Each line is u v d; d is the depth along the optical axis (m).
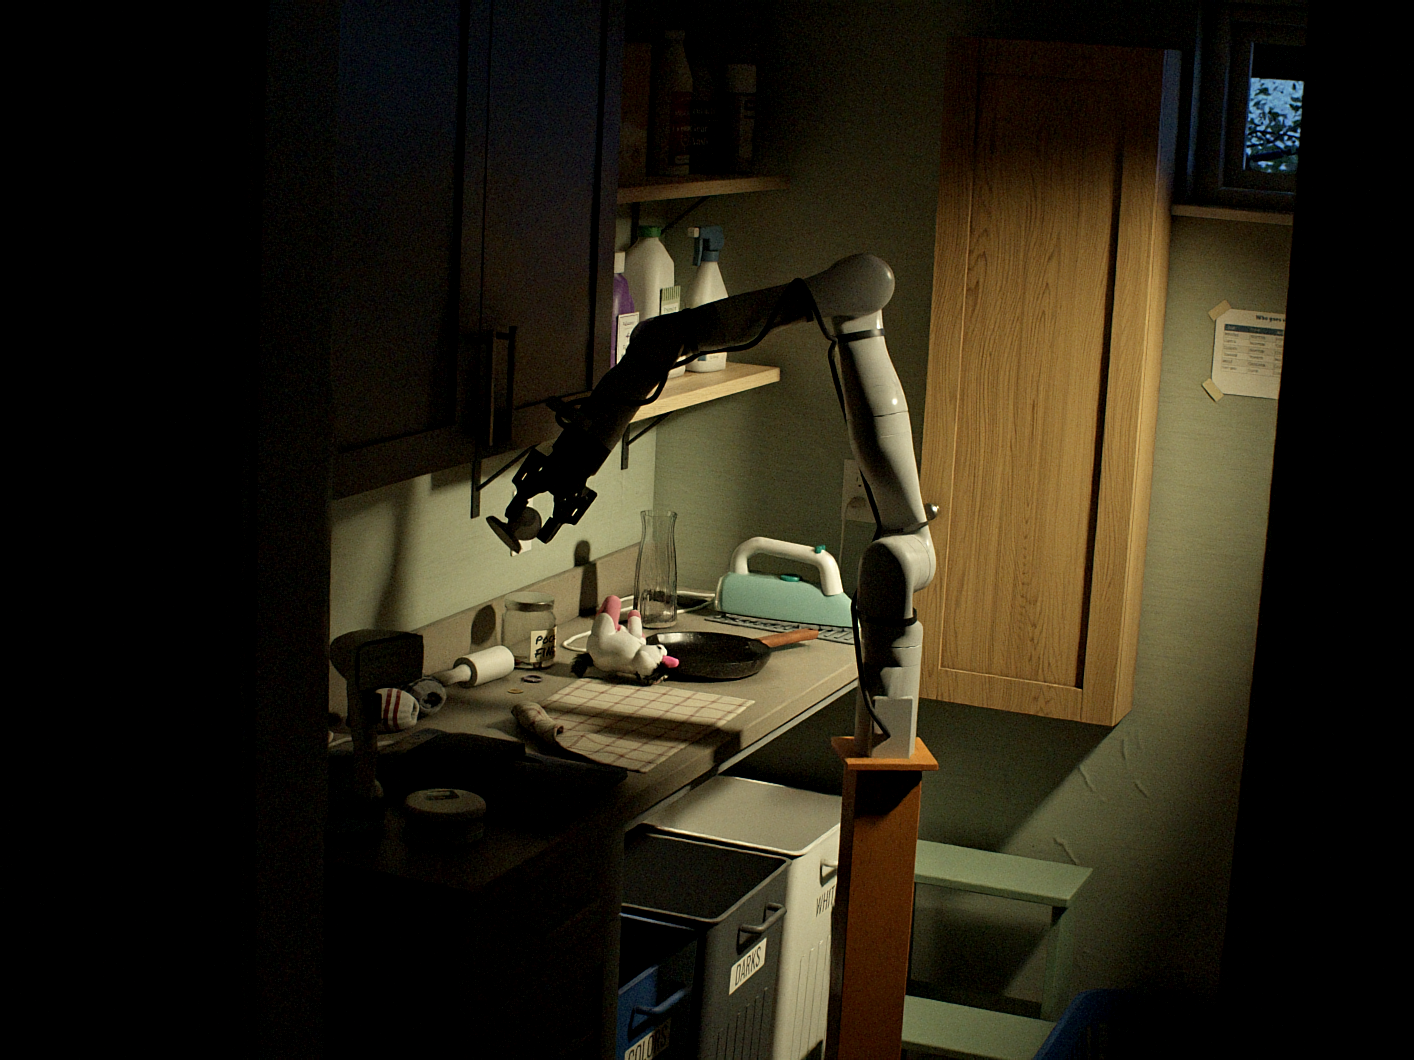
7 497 2.392
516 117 3.350
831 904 4.438
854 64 4.377
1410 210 1.798
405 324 3.146
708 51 4.487
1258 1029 1.938
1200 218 4.169
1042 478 4.223
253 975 2.365
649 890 4.312
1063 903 4.239
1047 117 4.109
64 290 2.320
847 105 4.396
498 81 3.273
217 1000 2.369
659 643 4.147
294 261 2.272
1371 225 1.796
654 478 4.682
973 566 4.302
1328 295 1.818
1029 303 4.179
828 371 4.499
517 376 3.454
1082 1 4.186
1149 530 4.301
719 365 4.404
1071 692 4.259
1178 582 4.296
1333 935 1.910
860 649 3.592
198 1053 2.391
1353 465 1.832
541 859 3.128
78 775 2.414
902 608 3.546
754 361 4.556
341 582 3.663
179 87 2.206
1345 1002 1.812
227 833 2.327
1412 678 1.857
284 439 2.297
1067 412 4.184
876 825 3.615
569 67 3.477
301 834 2.413
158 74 2.234
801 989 4.364
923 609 4.346
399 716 3.595
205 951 2.364
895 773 3.602
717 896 4.262
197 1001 2.380
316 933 2.463
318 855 2.449
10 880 2.478
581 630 4.304
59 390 2.342
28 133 2.307
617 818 3.335
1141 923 4.431
